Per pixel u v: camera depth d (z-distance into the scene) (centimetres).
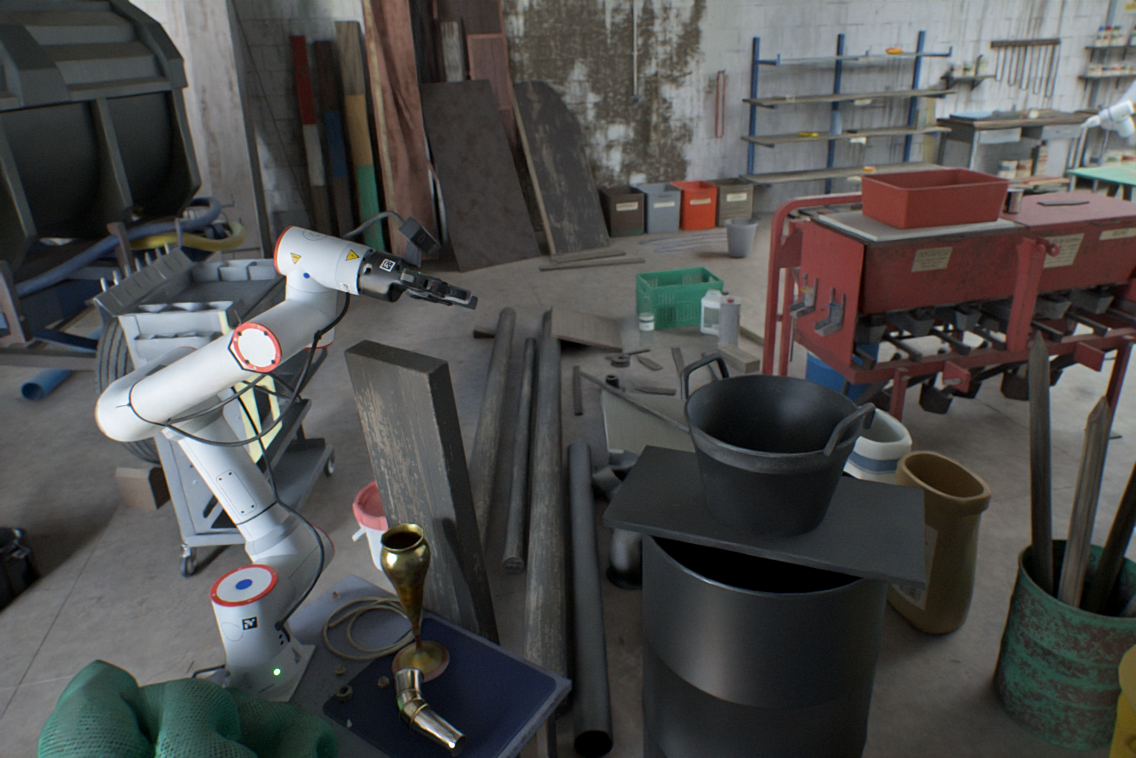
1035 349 204.4
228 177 581.7
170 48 352.8
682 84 747.6
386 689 146.7
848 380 330.2
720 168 789.0
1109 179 544.2
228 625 139.5
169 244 340.4
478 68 682.1
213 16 576.3
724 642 156.2
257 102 664.5
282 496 318.8
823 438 173.2
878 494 173.7
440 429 137.2
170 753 111.4
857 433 152.9
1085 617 197.2
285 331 116.3
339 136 671.9
